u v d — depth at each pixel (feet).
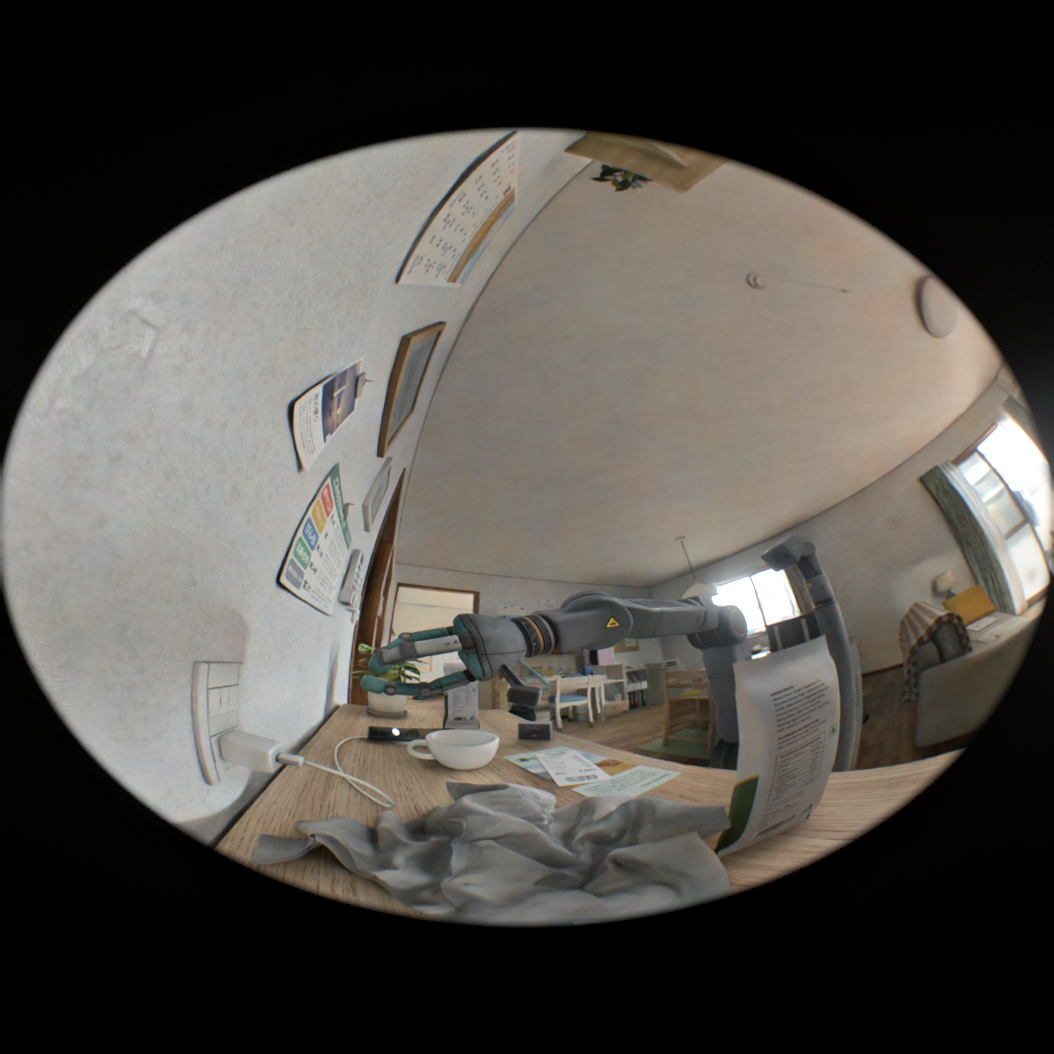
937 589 2.360
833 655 0.875
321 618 1.345
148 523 0.196
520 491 6.517
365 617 5.203
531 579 12.685
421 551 9.703
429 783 0.533
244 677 0.453
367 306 0.540
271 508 0.642
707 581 11.675
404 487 5.594
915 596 3.254
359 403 1.060
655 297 2.206
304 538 0.935
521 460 5.522
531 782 0.594
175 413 0.186
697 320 2.446
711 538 9.222
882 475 4.970
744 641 1.347
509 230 0.969
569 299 2.391
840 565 6.335
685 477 5.982
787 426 4.119
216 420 0.293
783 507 7.168
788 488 6.183
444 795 0.451
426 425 4.536
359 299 0.466
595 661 10.363
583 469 5.798
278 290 0.193
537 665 10.100
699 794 0.325
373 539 3.116
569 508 7.240
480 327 2.821
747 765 0.189
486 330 2.875
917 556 3.529
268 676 0.605
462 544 9.179
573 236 1.371
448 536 8.618
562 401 4.146
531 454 5.361
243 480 0.462
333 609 1.634
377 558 6.142
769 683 0.284
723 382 3.458
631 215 0.881
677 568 12.273
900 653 2.932
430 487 6.266
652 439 4.907
